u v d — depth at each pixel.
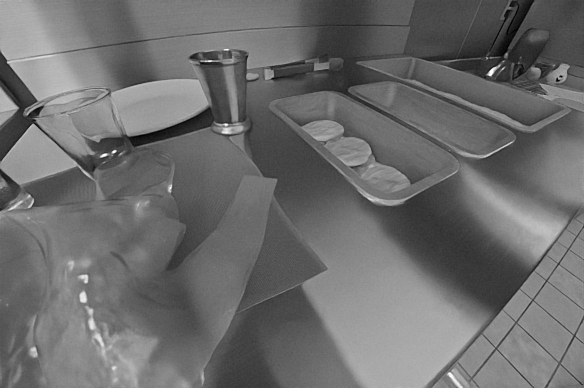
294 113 0.444
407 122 0.365
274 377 0.124
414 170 0.343
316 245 0.192
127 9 0.405
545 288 1.031
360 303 0.156
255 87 0.483
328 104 0.468
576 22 0.920
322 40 0.644
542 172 0.276
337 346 0.136
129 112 0.378
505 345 0.857
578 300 0.980
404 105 0.520
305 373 0.126
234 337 0.139
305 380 0.123
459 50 1.058
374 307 0.154
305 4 0.565
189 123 0.356
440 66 0.696
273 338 0.140
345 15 0.638
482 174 0.268
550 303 0.975
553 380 0.759
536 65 1.022
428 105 0.467
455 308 0.152
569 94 0.884
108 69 0.442
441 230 0.203
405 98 0.511
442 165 0.296
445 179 0.259
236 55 0.298
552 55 1.040
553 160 0.299
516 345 0.854
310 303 0.156
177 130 0.339
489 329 0.905
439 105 0.446
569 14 0.930
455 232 0.202
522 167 0.283
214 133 0.327
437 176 0.256
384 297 0.159
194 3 0.453
